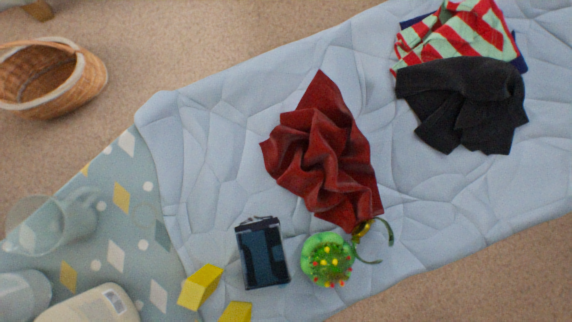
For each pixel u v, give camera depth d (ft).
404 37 1.754
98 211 1.722
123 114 4.722
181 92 1.768
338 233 1.701
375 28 1.797
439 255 1.670
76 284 1.686
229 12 4.866
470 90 1.646
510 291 4.448
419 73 1.693
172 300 1.675
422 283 4.465
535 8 1.816
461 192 1.716
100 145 4.679
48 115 4.410
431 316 4.422
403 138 1.748
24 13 4.883
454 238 1.681
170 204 1.717
